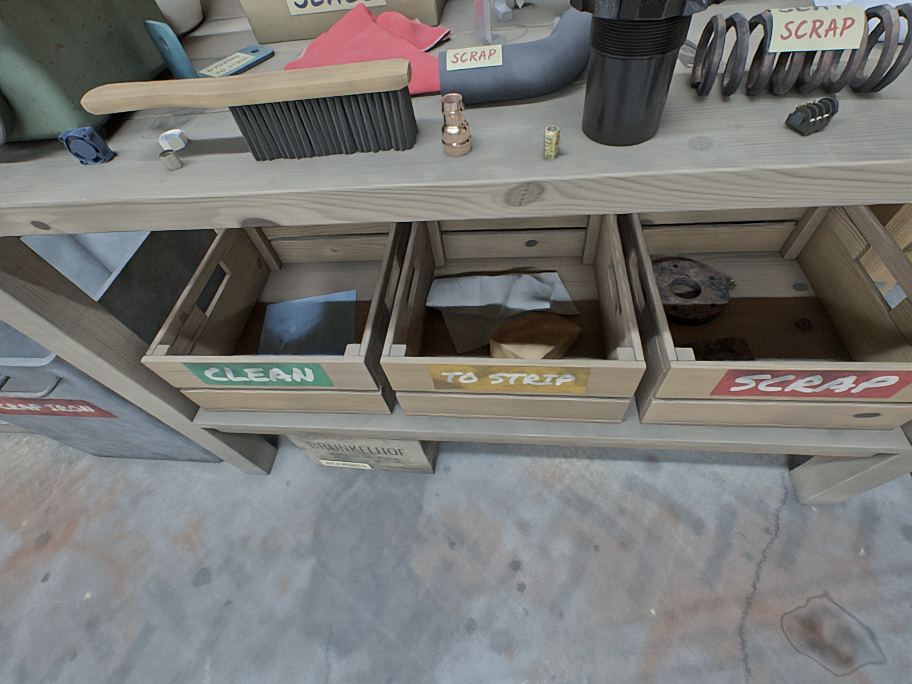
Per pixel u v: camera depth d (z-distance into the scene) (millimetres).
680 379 611
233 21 674
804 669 779
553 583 903
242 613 936
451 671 835
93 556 1047
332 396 760
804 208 830
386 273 776
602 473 1026
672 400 671
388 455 981
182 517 1080
